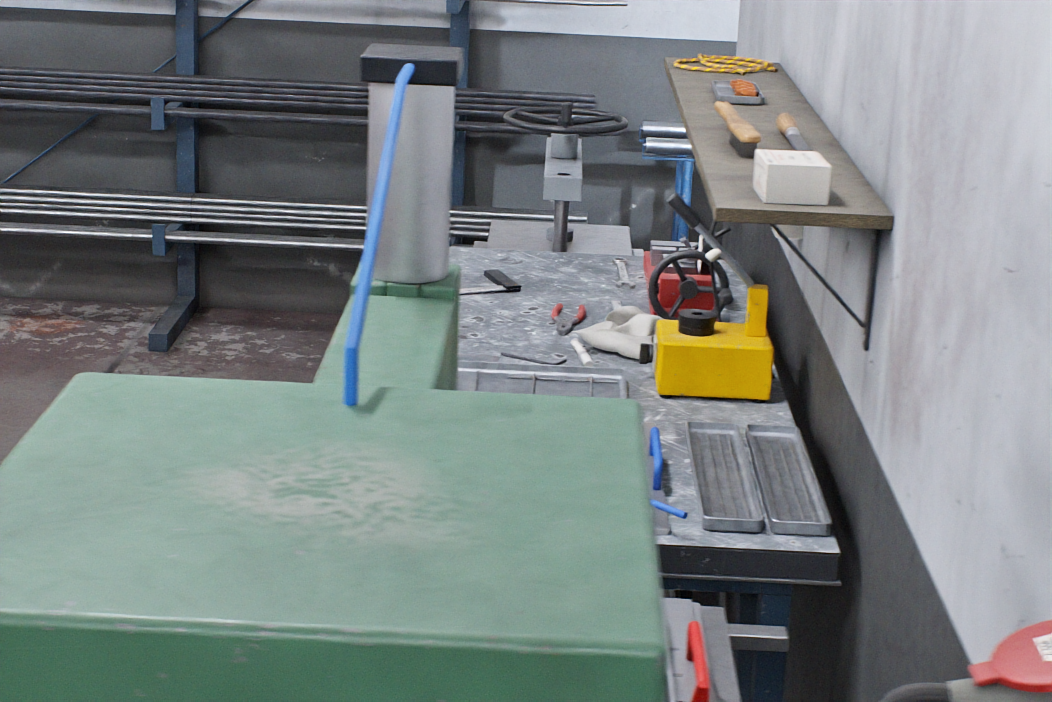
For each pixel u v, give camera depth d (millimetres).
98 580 1057
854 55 2752
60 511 1152
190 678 1019
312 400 1377
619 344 3257
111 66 6431
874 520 2406
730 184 2510
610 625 1031
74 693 1023
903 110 2344
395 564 1097
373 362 1609
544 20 6359
